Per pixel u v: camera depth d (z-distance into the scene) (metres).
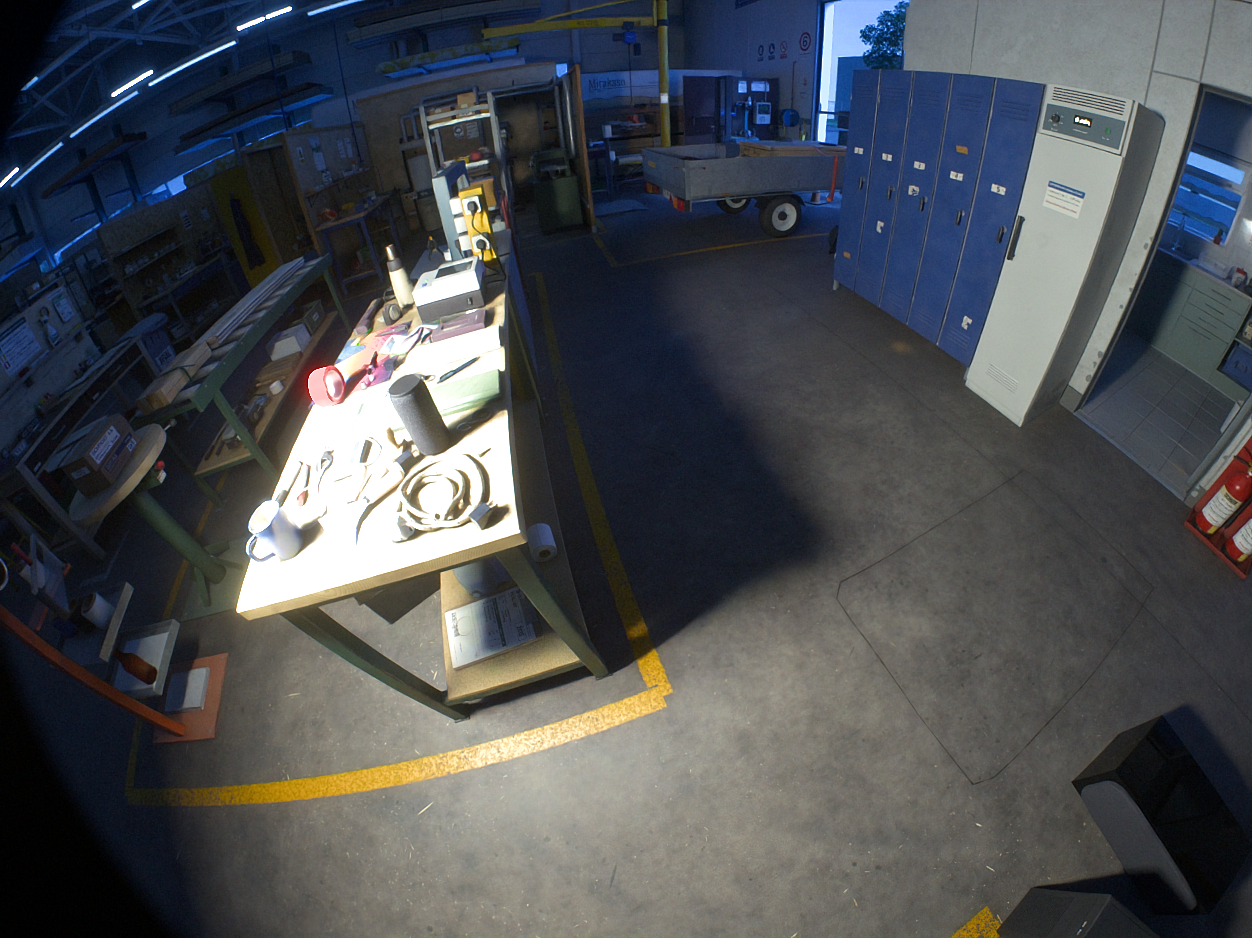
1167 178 1.422
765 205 4.381
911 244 2.655
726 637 1.368
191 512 1.406
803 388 2.499
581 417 2.264
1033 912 0.528
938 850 0.783
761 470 1.996
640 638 1.350
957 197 2.203
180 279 2.776
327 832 0.611
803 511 1.811
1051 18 1.565
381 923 0.457
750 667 1.283
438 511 0.681
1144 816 0.587
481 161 2.694
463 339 1.130
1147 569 1.443
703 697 1.198
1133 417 2.320
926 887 0.701
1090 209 1.501
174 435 1.885
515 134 5.999
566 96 4.155
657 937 0.615
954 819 0.849
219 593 1.107
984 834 0.795
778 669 1.278
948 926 0.598
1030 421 2.286
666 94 6.505
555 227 5.011
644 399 2.396
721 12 8.804
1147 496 1.781
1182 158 1.339
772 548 1.664
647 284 3.659
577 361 2.696
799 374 2.610
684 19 10.625
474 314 1.250
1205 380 2.735
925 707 1.145
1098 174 1.405
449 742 0.969
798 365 2.686
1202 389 2.628
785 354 2.784
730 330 3.019
